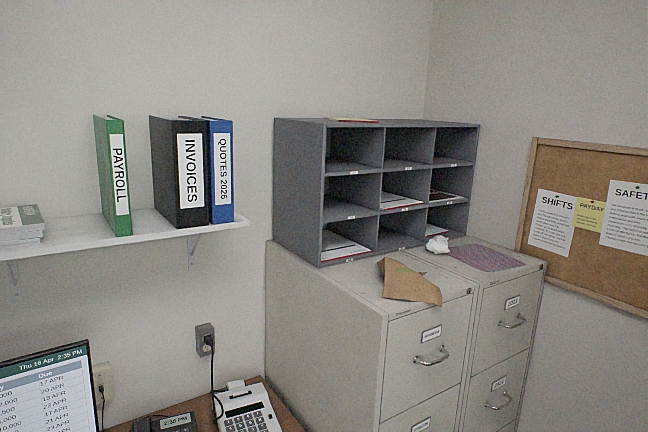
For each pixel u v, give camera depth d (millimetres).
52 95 1145
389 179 1753
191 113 1361
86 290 1308
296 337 1488
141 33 1229
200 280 1514
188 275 1484
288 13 1466
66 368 1142
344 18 1594
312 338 1394
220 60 1374
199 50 1330
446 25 1777
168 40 1274
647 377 1301
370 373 1149
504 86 1590
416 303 1154
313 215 1351
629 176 1271
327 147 1653
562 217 1450
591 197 1366
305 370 1459
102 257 1312
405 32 1772
